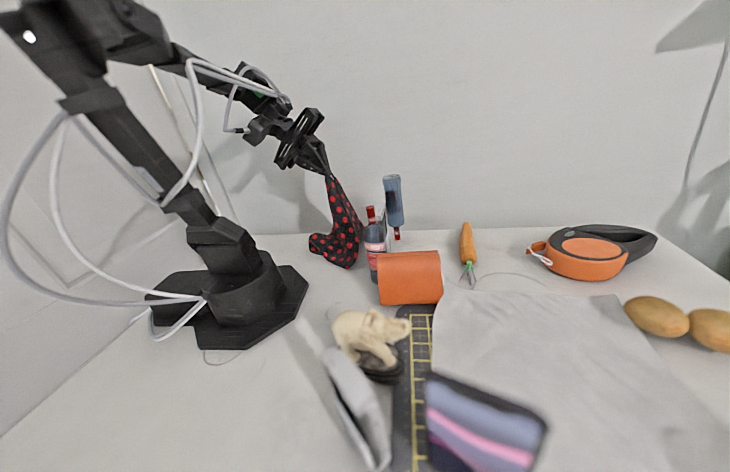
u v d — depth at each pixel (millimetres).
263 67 604
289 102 535
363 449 222
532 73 503
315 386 334
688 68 453
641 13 432
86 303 306
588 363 303
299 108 634
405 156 636
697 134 495
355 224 564
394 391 309
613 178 563
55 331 485
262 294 430
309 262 585
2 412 423
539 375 298
